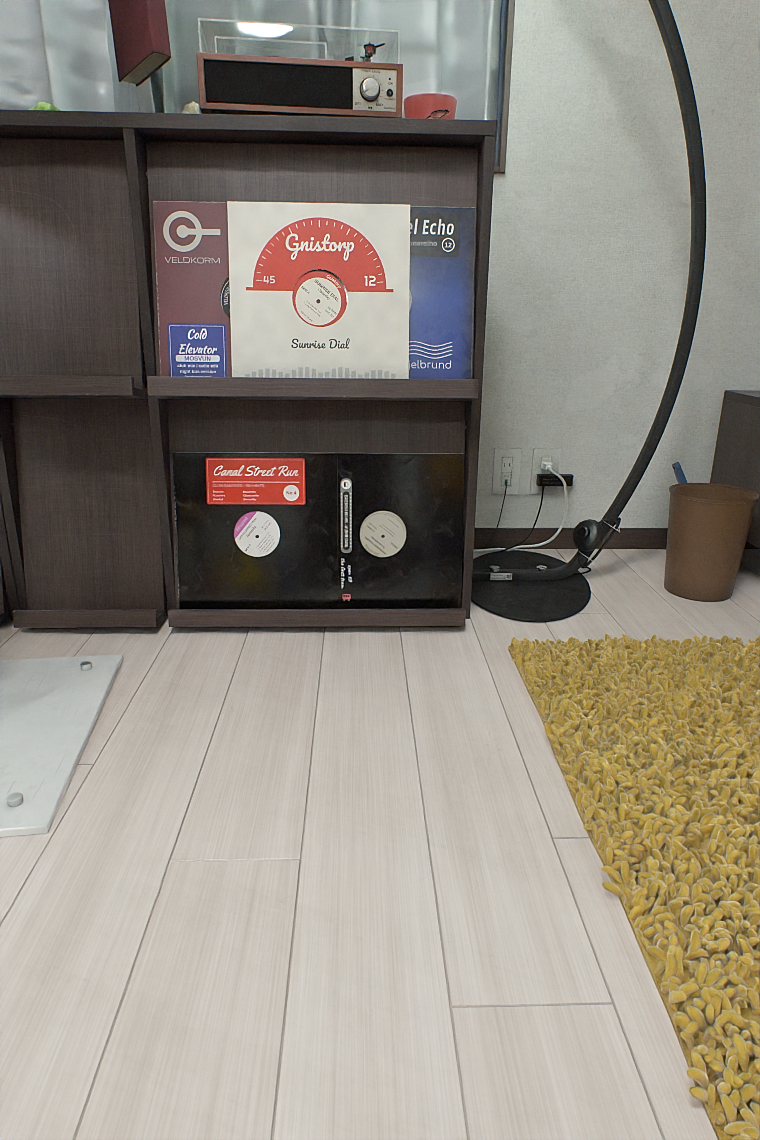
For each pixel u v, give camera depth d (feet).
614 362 5.942
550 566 5.906
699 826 2.837
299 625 4.622
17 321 4.229
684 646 4.376
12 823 2.855
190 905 2.524
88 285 4.212
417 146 4.269
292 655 4.375
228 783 3.180
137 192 4.020
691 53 5.250
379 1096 1.916
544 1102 1.906
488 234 4.153
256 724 3.638
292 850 2.788
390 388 4.169
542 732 3.598
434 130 3.964
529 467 6.203
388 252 4.203
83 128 3.940
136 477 4.637
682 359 5.057
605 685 3.920
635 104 5.343
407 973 2.274
